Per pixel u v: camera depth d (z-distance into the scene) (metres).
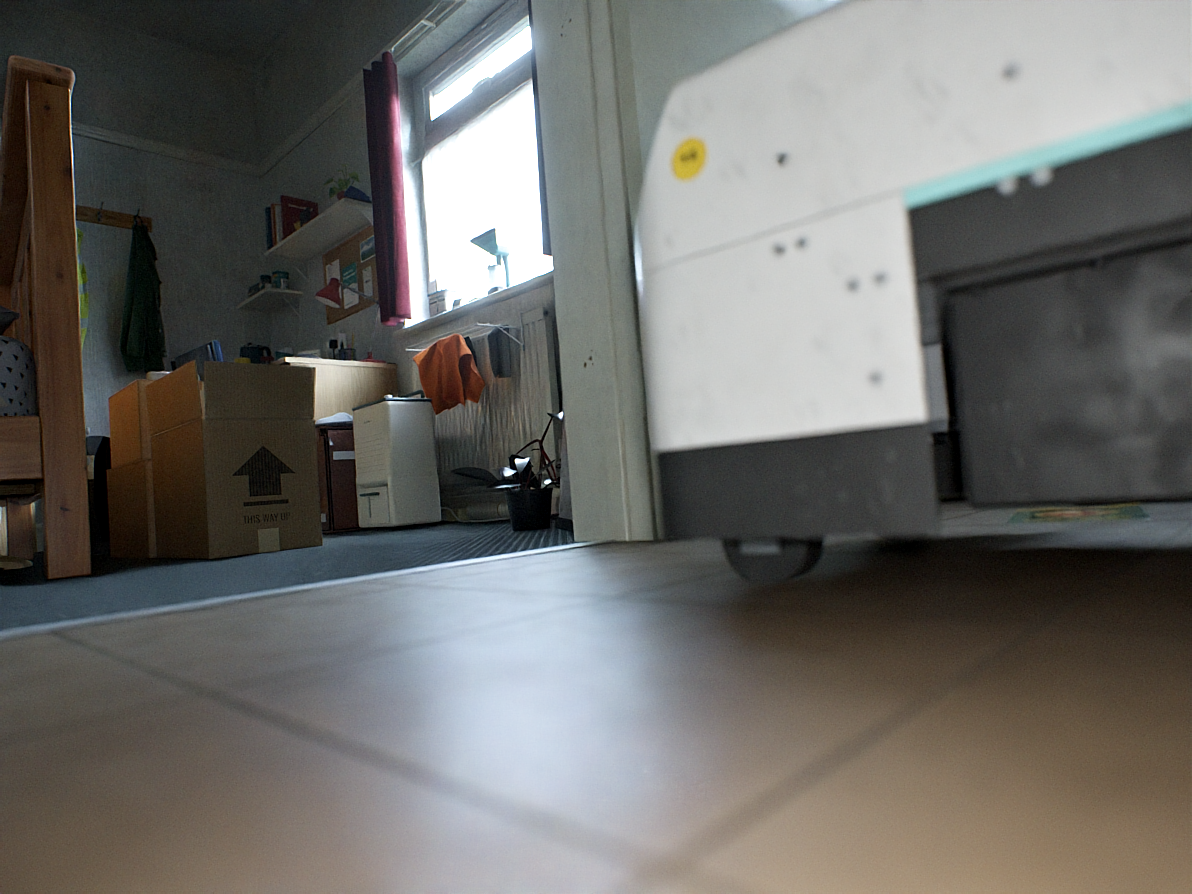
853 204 0.448
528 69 3.052
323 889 0.175
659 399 0.548
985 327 0.524
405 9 3.450
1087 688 0.275
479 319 3.101
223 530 1.696
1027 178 0.392
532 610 0.564
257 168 4.613
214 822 0.218
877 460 0.442
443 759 0.256
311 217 4.049
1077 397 0.489
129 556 2.085
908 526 0.431
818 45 0.463
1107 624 0.371
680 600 0.554
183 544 1.795
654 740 0.257
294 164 4.306
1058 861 0.161
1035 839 0.171
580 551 1.061
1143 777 0.198
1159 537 0.690
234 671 0.430
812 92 0.466
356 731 0.296
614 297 1.200
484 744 0.268
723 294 0.507
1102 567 0.546
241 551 1.720
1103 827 0.174
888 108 0.435
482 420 2.953
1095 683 0.280
